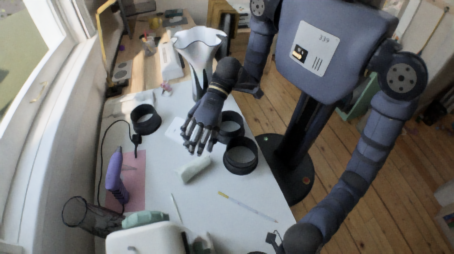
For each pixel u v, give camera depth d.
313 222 0.304
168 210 0.496
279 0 0.447
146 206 0.499
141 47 1.146
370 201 1.192
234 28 1.264
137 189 0.529
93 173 0.585
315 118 0.768
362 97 1.458
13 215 0.234
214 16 1.269
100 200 0.498
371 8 0.334
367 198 1.209
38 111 0.422
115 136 0.658
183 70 0.955
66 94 0.464
